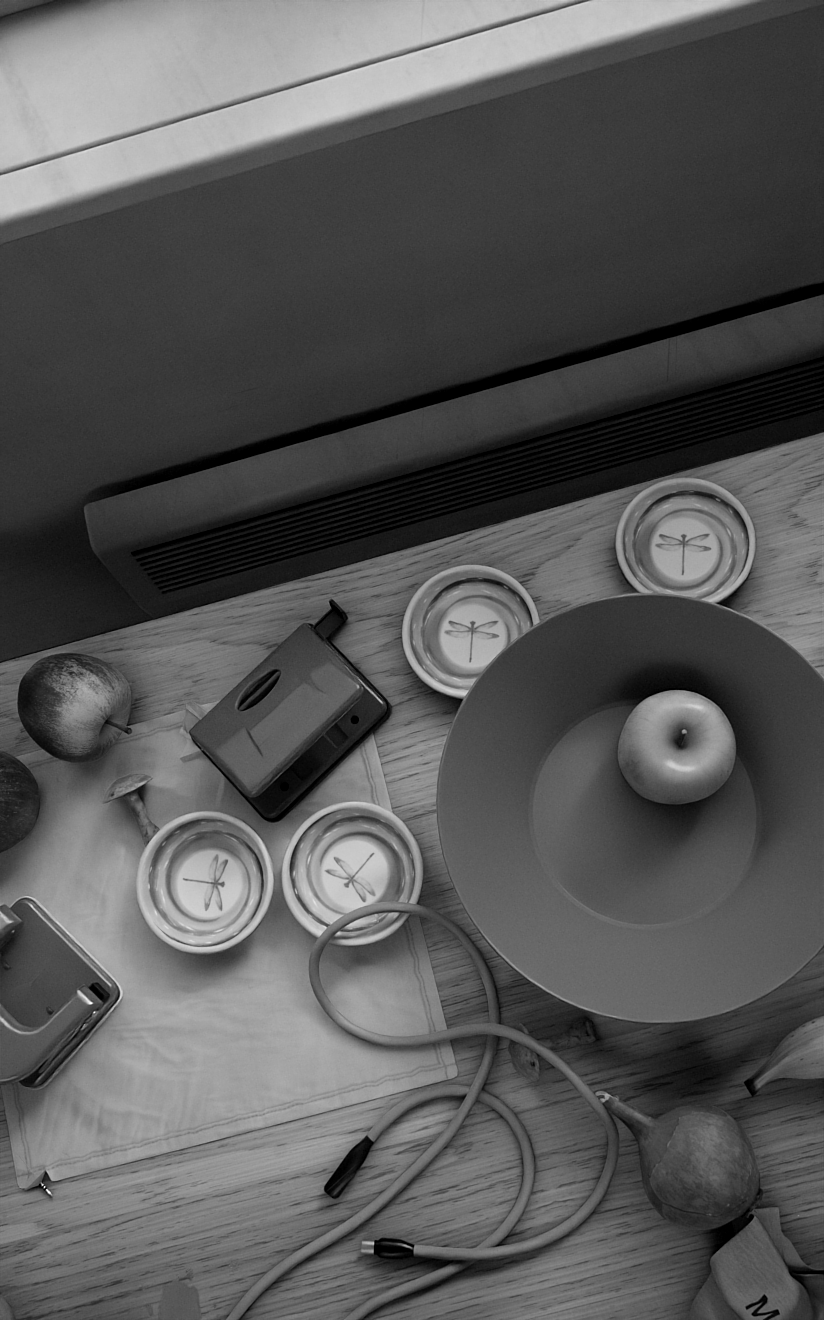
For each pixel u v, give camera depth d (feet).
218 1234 2.749
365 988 2.833
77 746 2.833
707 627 2.735
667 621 2.751
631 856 2.822
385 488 3.622
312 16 2.336
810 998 2.734
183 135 2.307
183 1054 2.840
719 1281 2.519
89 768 3.014
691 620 2.736
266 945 2.876
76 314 2.830
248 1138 2.788
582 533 3.023
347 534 3.802
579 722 2.899
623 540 2.939
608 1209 2.680
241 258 2.787
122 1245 2.764
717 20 2.273
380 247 2.883
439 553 3.048
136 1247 2.760
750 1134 2.685
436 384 3.611
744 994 2.530
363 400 3.590
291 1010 2.837
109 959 2.906
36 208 2.307
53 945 2.881
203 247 2.713
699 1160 2.468
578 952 2.679
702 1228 2.504
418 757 2.942
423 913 2.767
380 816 2.848
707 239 3.217
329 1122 2.778
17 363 2.957
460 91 2.284
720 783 2.682
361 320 3.169
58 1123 2.835
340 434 3.571
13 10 2.397
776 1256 2.497
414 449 3.538
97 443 3.432
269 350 3.195
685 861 2.807
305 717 2.780
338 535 3.779
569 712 2.877
